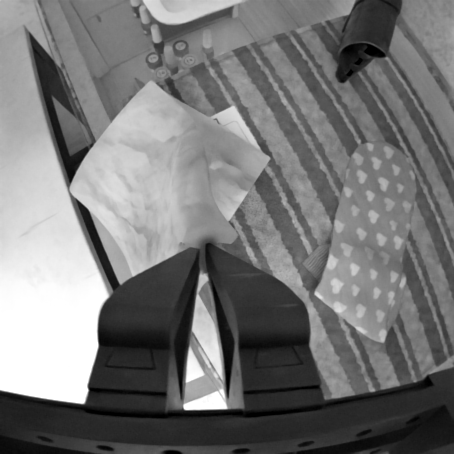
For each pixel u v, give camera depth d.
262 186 0.283
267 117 0.288
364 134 0.291
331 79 0.294
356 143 0.290
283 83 0.291
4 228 0.301
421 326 0.281
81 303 0.300
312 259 0.278
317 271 0.277
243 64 0.291
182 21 0.273
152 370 0.063
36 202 0.305
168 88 0.286
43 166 0.308
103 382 0.059
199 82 0.287
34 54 0.340
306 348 0.071
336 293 0.263
